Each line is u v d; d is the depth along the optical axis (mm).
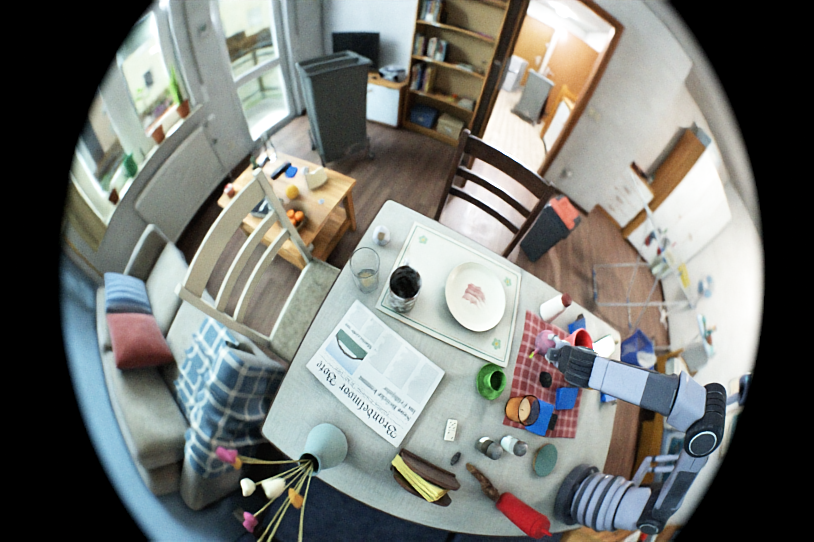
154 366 451
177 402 470
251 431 620
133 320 368
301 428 384
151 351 409
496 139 2419
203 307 388
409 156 1956
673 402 88
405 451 391
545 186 649
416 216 676
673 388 96
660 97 542
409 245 621
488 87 1655
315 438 296
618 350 563
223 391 468
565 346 329
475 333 535
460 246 644
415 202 1695
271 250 649
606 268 1776
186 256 1195
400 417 426
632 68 606
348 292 542
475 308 558
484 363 508
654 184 1480
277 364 871
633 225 1943
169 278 714
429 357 500
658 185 1393
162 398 379
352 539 435
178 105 634
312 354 463
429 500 264
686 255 1302
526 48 3133
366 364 467
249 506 505
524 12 566
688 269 1290
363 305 524
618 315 1533
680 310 1364
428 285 576
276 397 402
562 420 448
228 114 1221
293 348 702
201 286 385
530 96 2604
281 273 1292
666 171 1195
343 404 426
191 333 643
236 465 123
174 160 821
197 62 580
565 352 322
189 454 305
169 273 725
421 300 555
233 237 1347
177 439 317
